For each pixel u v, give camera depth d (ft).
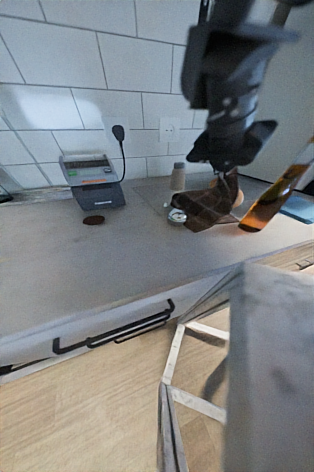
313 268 4.053
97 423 1.942
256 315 0.476
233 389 0.411
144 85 1.375
